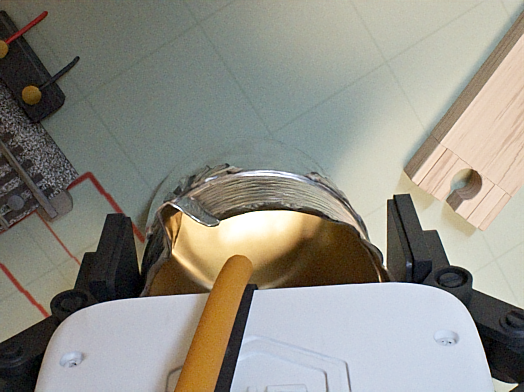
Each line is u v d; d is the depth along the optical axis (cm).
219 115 30.7
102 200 31.5
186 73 30.1
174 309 19.1
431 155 30.5
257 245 32.4
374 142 31.4
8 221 30.5
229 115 30.7
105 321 19.0
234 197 24.7
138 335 18.4
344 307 18.6
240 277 18.7
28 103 28.8
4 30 28.3
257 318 18.5
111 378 17.2
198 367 15.0
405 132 31.4
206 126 30.8
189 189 26.4
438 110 31.2
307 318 18.3
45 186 30.2
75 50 29.6
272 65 30.2
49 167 30.2
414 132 31.4
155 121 30.6
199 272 32.6
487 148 30.5
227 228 32.1
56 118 30.4
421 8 29.9
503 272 33.7
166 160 31.2
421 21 30.0
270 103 30.7
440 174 30.7
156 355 17.7
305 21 29.8
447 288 21.1
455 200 31.7
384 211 32.4
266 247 32.4
